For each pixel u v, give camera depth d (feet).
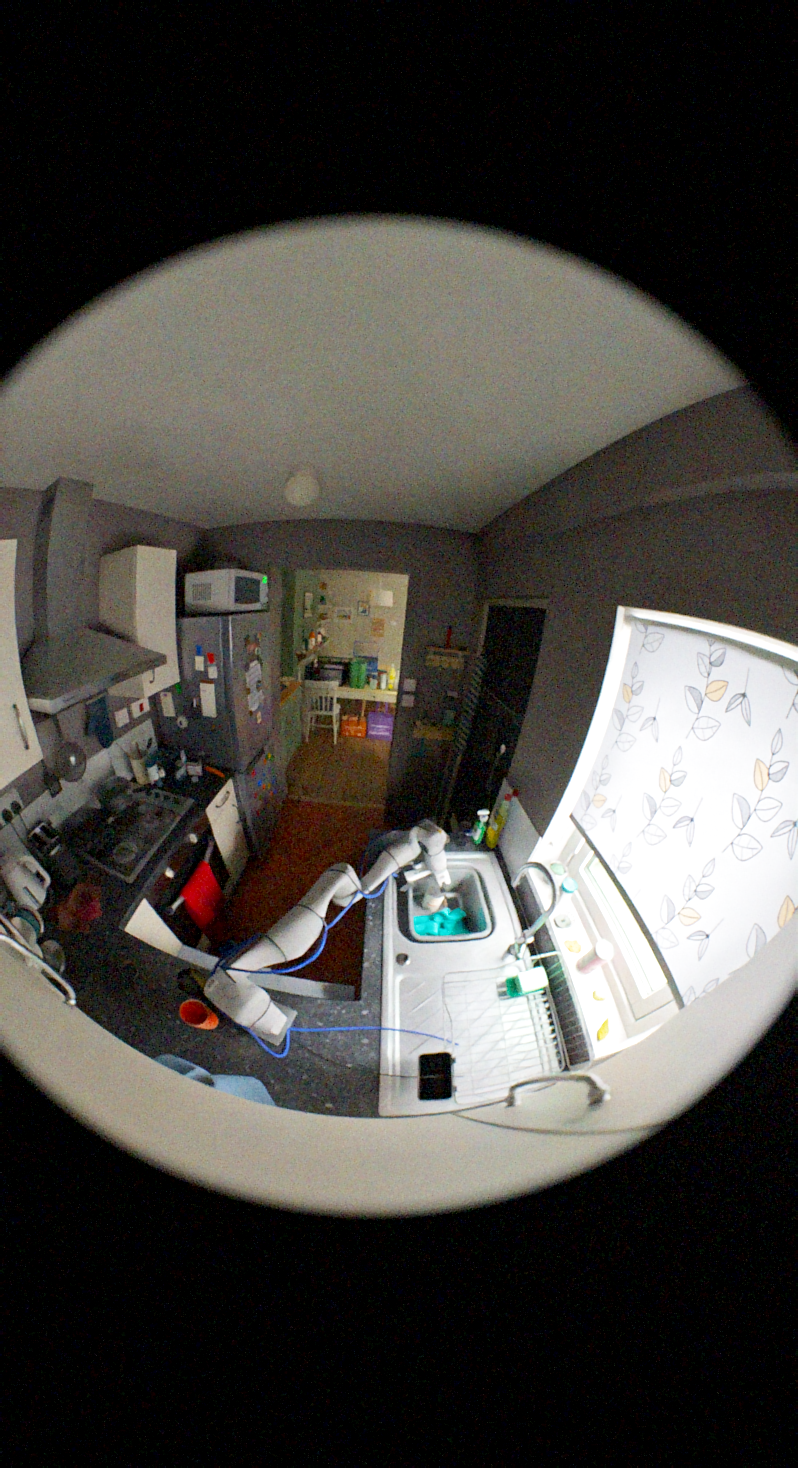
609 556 1.819
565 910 2.235
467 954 2.236
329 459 2.699
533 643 3.891
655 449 0.742
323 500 4.278
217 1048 1.006
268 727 6.526
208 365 0.723
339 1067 1.090
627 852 1.561
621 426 0.872
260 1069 0.935
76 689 1.818
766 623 0.444
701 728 1.055
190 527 4.832
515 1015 1.489
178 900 2.930
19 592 1.430
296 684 11.147
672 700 1.336
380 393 1.378
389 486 3.545
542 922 1.926
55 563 1.674
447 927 2.986
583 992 1.324
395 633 19.600
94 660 2.255
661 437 0.620
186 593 4.379
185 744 5.064
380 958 2.210
